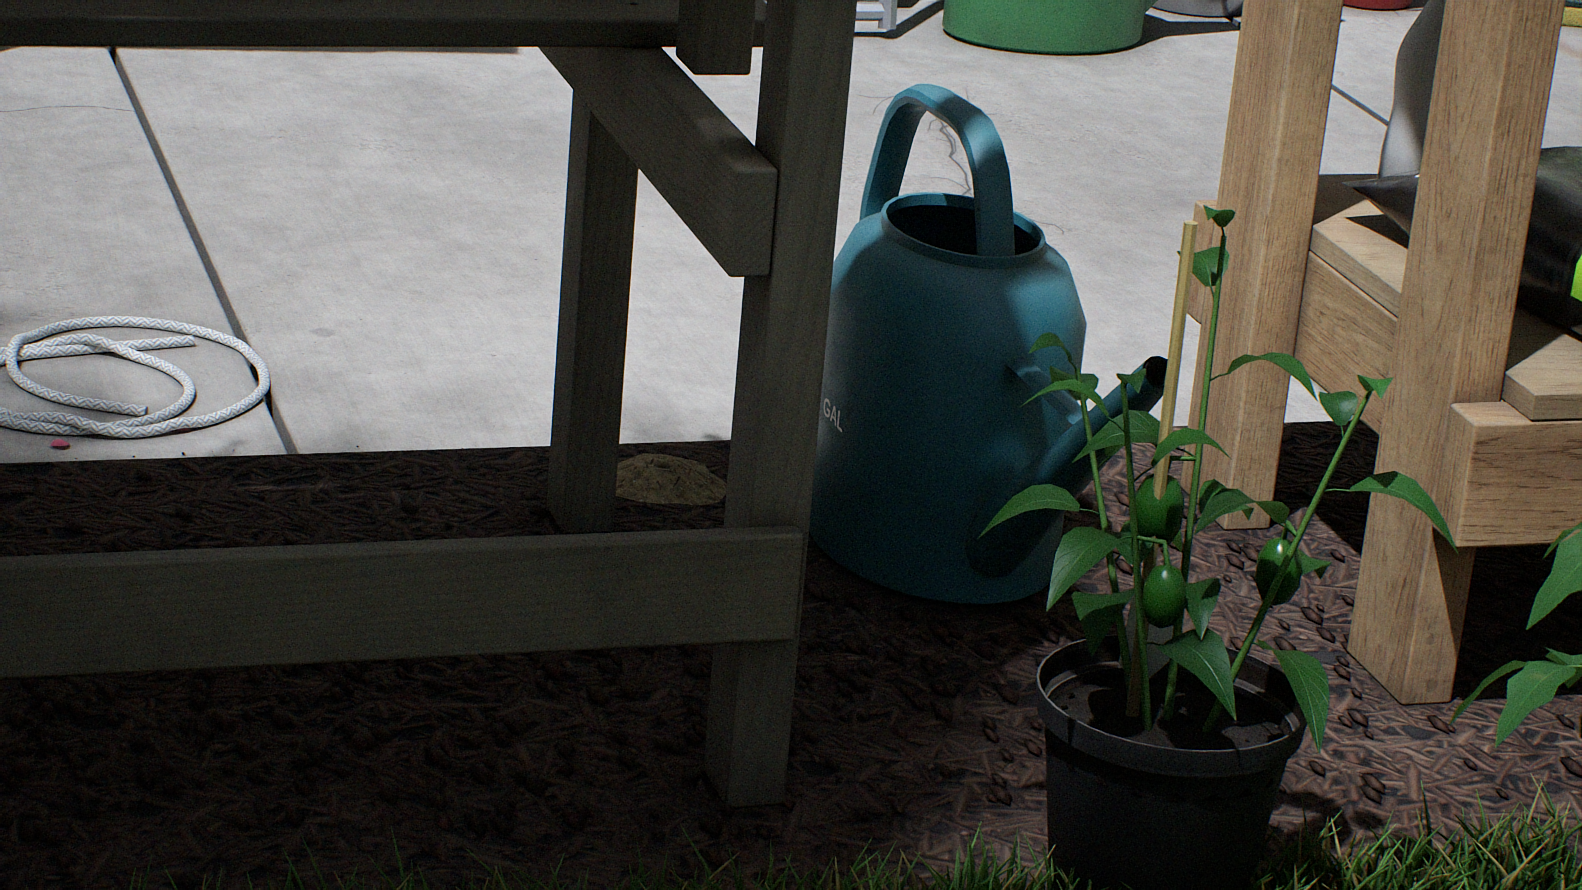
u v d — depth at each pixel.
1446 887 2.137
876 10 4.080
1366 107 3.994
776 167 2.077
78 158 3.434
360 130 3.595
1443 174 2.359
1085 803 2.078
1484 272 2.332
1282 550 2.072
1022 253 2.628
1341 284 2.592
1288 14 2.575
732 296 3.215
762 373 2.117
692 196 2.152
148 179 3.391
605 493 2.595
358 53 3.858
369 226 3.315
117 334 2.996
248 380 2.921
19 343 2.915
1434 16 2.674
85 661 2.039
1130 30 4.128
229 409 2.835
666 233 3.368
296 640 2.072
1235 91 2.665
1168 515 2.065
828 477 2.580
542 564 2.100
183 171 3.423
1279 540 2.076
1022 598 2.548
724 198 2.088
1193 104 3.943
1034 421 2.493
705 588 2.137
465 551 2.083
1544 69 2.289
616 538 2.113
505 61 3.876
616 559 2.112
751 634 2.157
